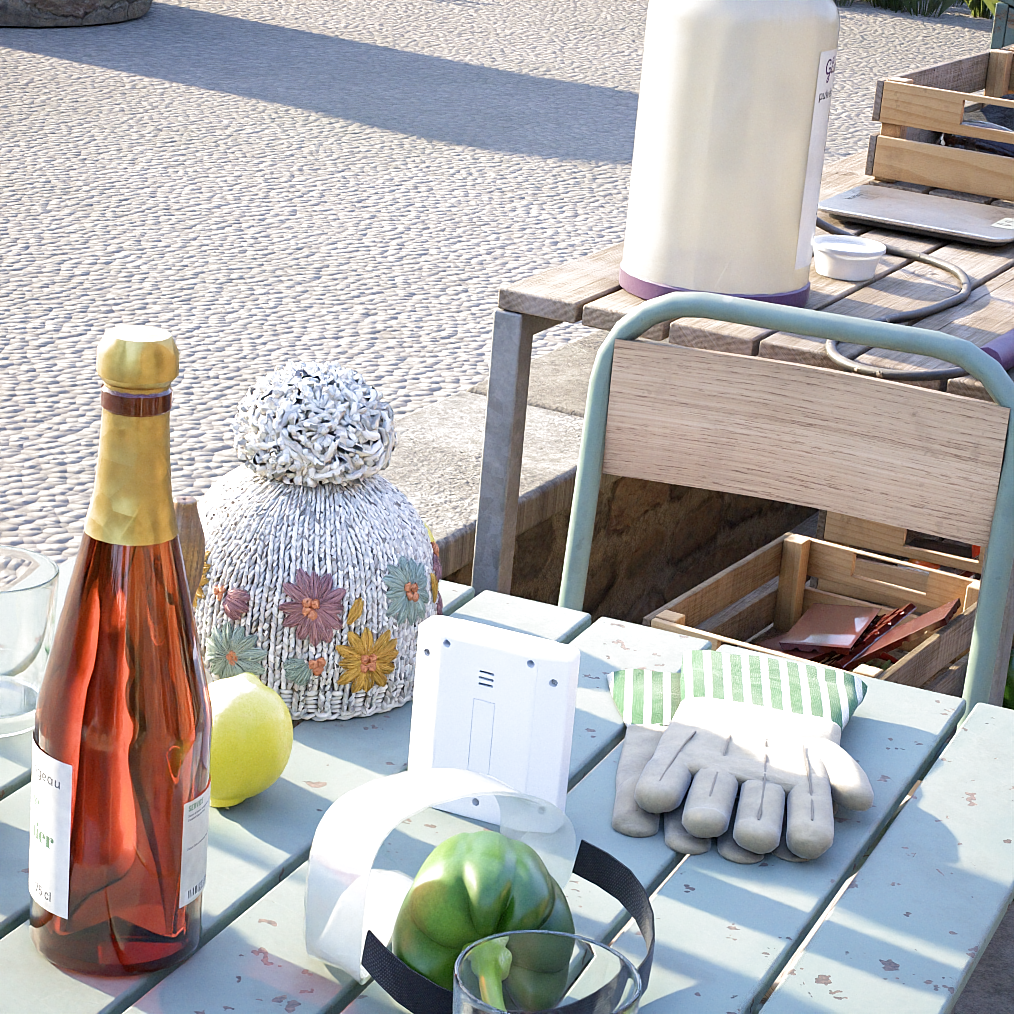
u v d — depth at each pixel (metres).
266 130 7.290
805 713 1.563
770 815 1.424
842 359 2.199
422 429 2.910
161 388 1.173
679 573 3.242
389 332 5.280
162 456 1.184
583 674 1.653
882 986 1.291
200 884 1.250
